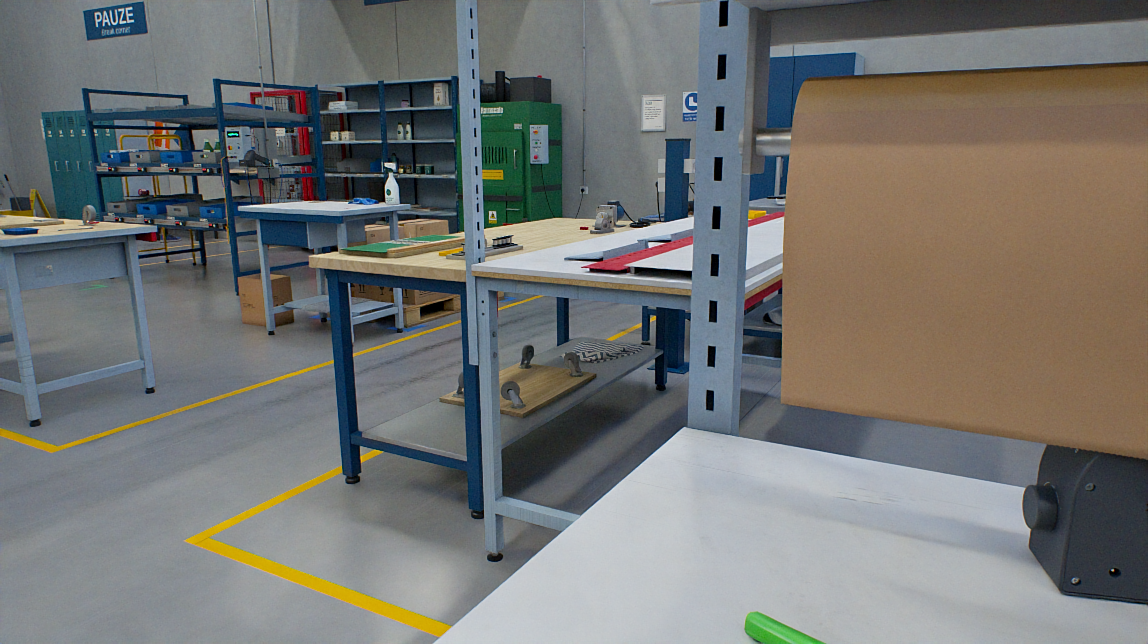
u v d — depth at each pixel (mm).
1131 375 479
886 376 553
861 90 535
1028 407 514
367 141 8521
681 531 622
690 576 556
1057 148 468
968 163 491
